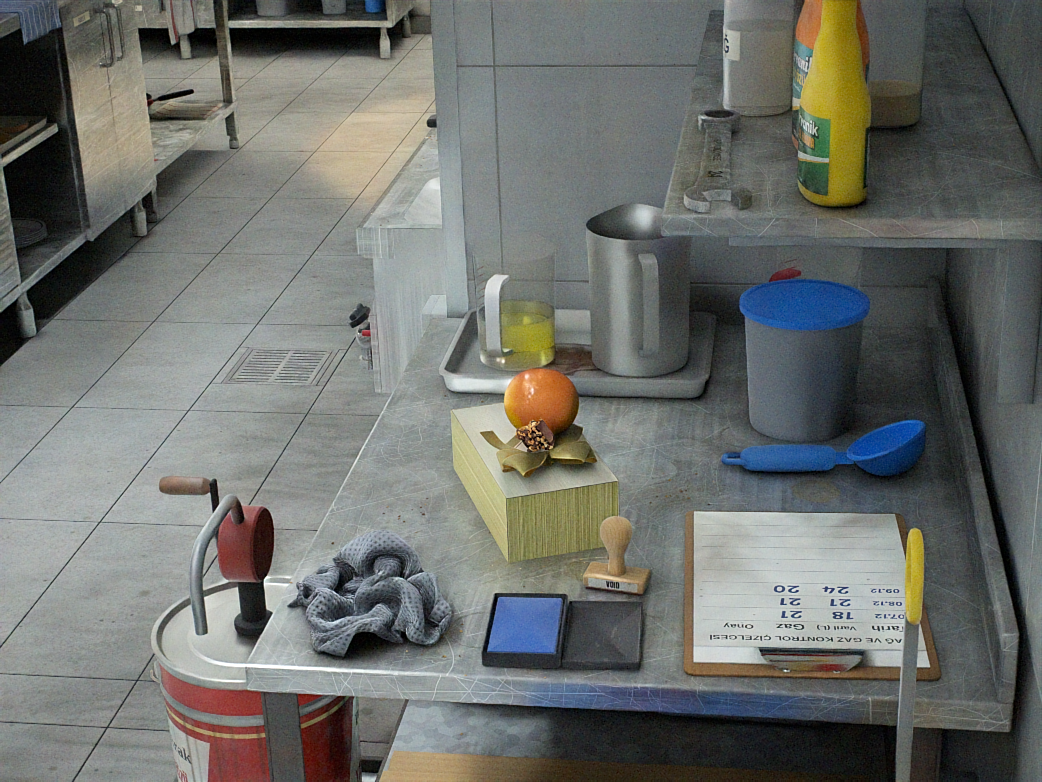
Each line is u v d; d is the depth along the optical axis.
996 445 1.738
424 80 7.547
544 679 1.556
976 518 1.683
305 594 1.662
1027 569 1.506
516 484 1.756
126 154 5.332
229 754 2.465
